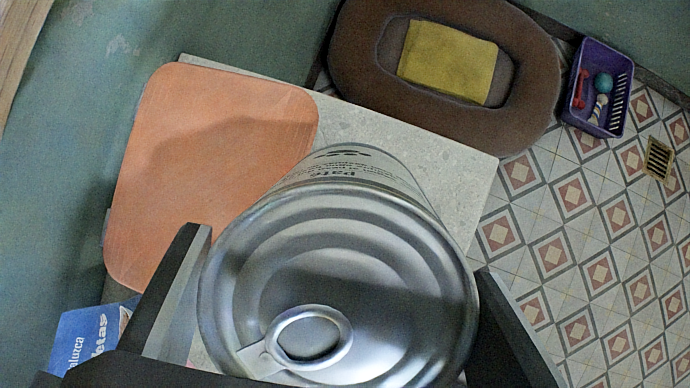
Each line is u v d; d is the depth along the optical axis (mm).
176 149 338
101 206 511
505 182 1223
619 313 1153
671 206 1136
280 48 928
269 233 105
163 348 71
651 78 1096
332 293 107
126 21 422
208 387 53
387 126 514
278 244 105
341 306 107
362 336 109
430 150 507
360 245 103
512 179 1221
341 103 522
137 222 340
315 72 1258
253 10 723
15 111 311
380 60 1221
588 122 1070
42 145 366
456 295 105
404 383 112
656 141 1153
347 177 108
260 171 328
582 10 991
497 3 1073
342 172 115
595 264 1173
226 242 106
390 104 1112
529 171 1214
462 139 1098
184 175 336
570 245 1188
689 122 1130
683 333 1105
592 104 1188
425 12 1156
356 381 113
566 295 1183
